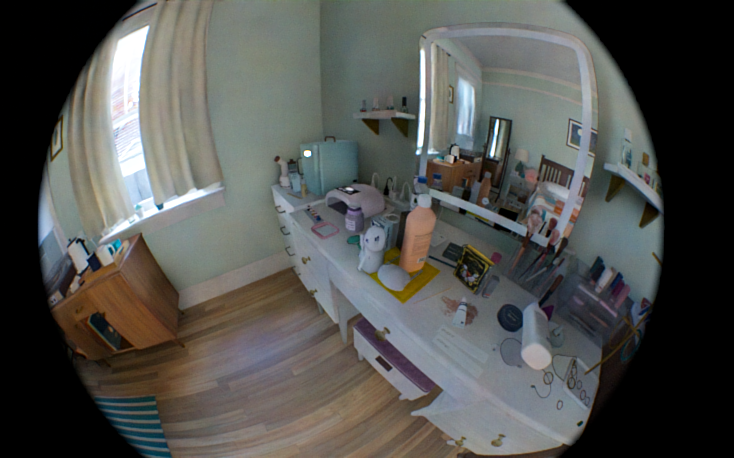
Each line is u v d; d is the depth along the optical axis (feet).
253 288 4.232
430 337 0.937
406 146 2.341
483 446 0.500
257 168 3.452
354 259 1.618
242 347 2.800
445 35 1.028
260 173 3.538
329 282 1.970
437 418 1.015
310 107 3.506
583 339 0.453
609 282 0.371
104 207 1.201
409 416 1.768
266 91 2.801
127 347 1.308
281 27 2.127
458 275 1.322
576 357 0.368
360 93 2.595
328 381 2.408
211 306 3.556
